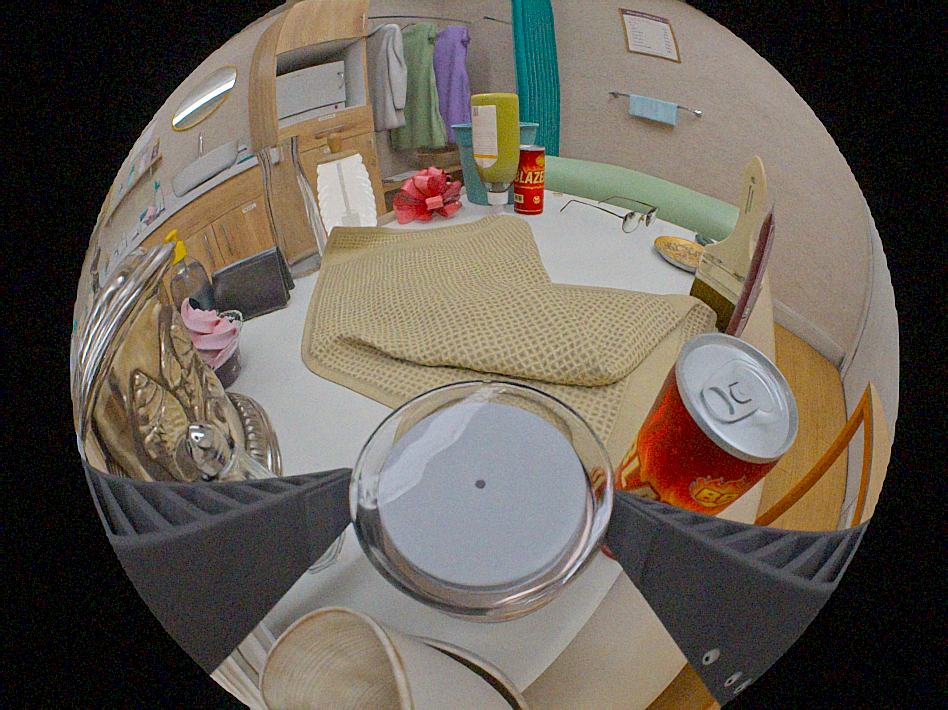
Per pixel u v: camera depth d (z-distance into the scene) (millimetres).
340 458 209
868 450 126
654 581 56
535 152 443
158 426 95
